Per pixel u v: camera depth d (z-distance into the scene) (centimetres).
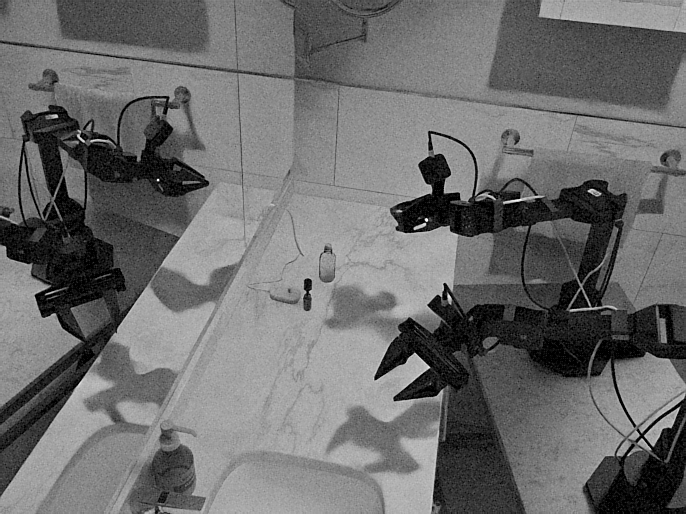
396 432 124.4
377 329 147.0
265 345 141.3
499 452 137.7
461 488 213.7
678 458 112.4
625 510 121.2
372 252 170.3
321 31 164.3
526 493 126.2
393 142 176.9
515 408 143.0
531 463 131.7
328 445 121.3
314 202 188.3
